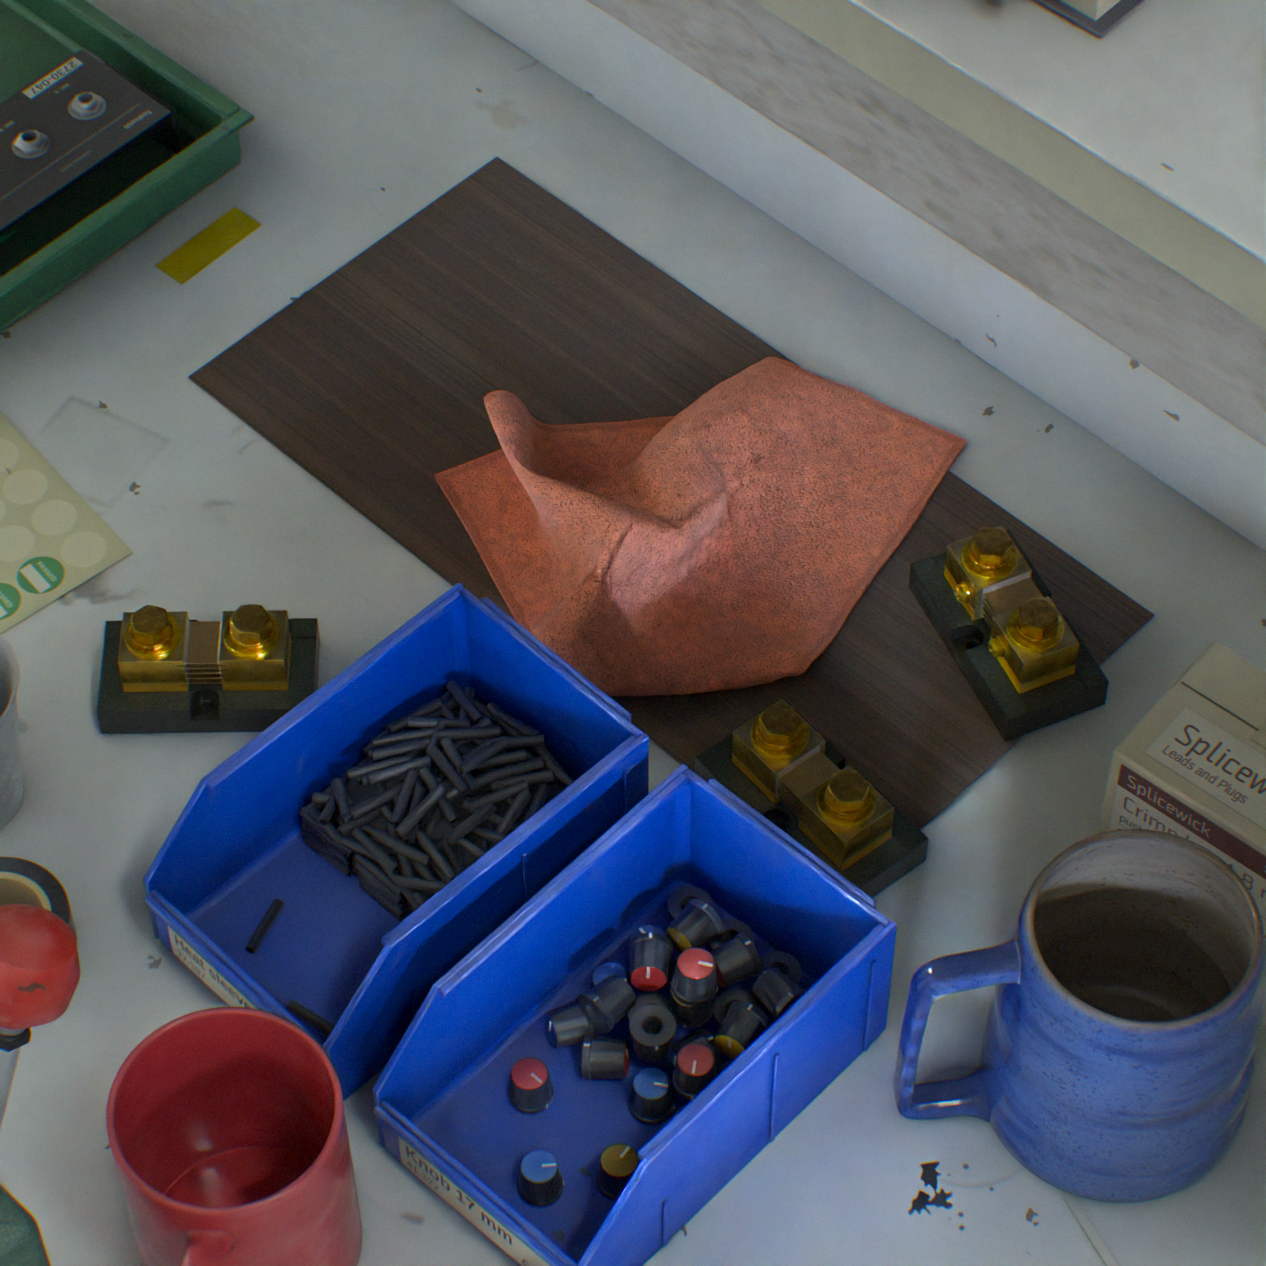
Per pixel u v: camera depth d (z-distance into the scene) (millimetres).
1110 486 1425
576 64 1568
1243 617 1381
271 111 1571
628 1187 1143
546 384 1461
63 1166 1224
